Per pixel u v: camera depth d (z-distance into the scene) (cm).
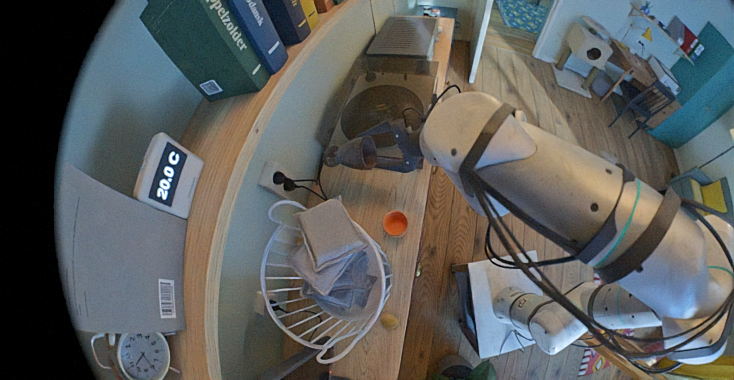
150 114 12.0
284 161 56.7
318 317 59.9
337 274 36.1
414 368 117.1
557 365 114.5
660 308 10.7
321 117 72.6
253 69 18.0
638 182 13.4
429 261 137.8
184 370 9.9
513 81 186.2
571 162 16.3
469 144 20.2
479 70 188.8
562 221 16.9
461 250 140.0
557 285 132.6
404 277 64.5
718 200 82.8
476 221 145.9
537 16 246.7
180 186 14.1
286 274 63.6
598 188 14.5
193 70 13.9
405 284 63.9
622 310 24.6
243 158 19.0
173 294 11.6
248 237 44.6
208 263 14.7
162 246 11.3
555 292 13.8
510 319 63.5
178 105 17.7
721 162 82.0
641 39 107.1
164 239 11.7
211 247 15.2
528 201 18.9
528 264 22.2
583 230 15.6
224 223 17.2
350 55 79.9
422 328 125.4
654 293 11.0
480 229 144.0
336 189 72.2
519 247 16.0
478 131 20.2
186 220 15.5
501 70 190.5
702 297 6.8
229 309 35.7
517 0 266.2
